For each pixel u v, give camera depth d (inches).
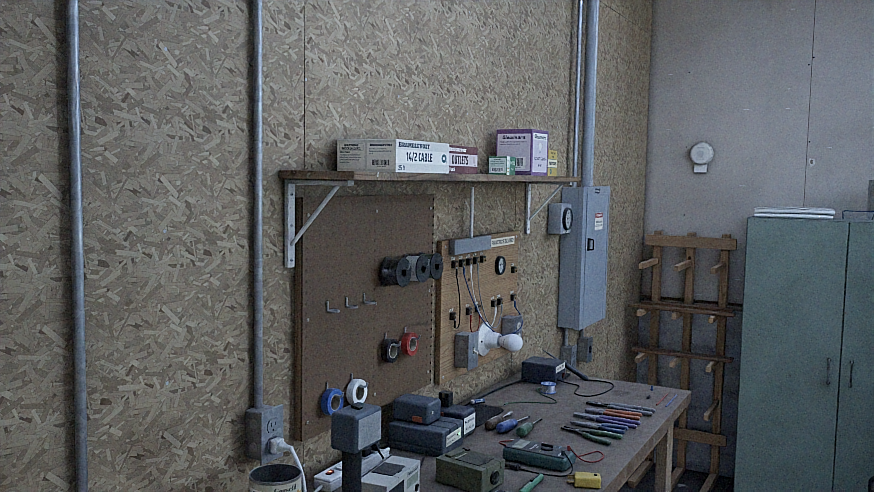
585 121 133.06
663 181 174.66
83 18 50.37
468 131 98.65
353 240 76.36
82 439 51.08
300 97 69.68
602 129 146.59
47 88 48.47
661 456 106.36
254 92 63.82
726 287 165.99
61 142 49.51
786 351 147.45
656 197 175.63
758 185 165.20
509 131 101.45
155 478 57.71
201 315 60.78
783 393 148.19
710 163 169.58
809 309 145.07
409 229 85.50
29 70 47.38
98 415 53.07
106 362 53.39
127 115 53.74
